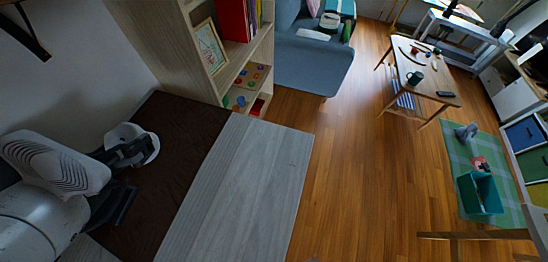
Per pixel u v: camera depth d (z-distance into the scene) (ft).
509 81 5.207
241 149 1.607
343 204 3.736
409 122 4.995
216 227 1.250
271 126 1.750
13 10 0.723
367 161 4.298
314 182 4.003
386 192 3.871
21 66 0.830
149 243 1.163
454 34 7.760
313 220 3.559
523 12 5.094
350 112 5.155
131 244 1.148
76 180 0.363
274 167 1.517
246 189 1.410
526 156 3.848
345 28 4.758
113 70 1.534
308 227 3.485
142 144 0.703
